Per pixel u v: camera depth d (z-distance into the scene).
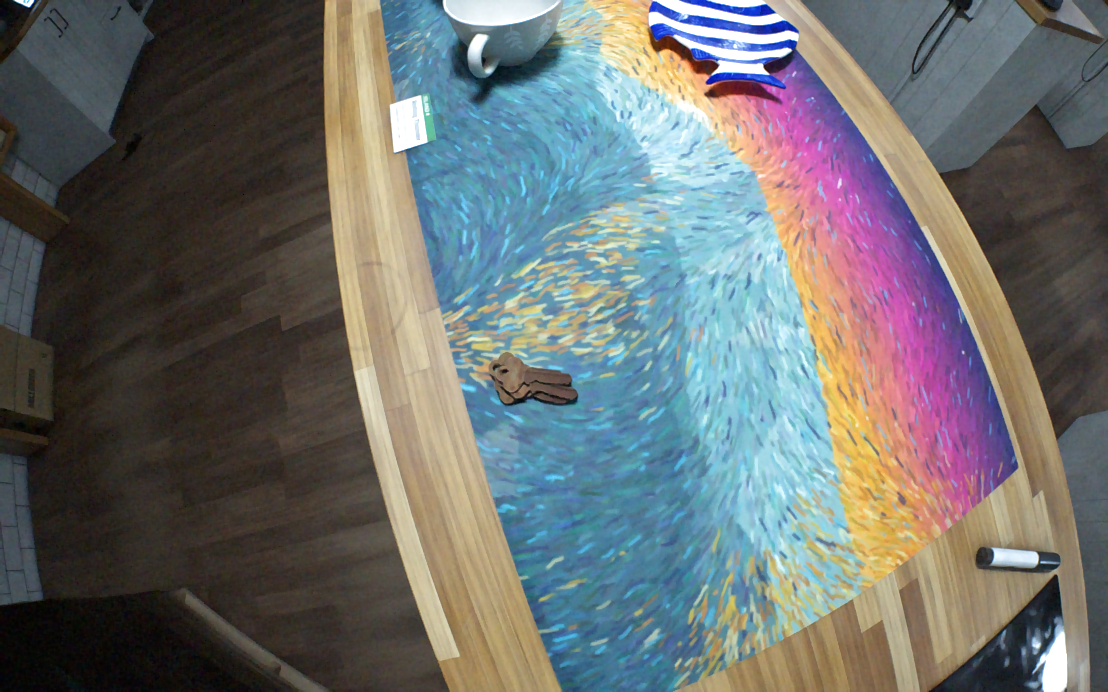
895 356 0.337
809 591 0.289
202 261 1.388
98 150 1.573
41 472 1.141
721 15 0.437
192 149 1.551
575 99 0.405
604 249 0.361
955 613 0.276
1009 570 0.282
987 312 0.351
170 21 1.948
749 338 0.341
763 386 0.331
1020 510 0.297
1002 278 1.379
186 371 1.274
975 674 0.254
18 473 1.075
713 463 0.317
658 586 0.294
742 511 0.307
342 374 1.274
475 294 0.351
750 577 0.294
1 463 0.986
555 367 0.335
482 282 0.353
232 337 1.306
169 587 1.070
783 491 0.310
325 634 1.068
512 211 0.370
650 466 0.316
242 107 1.604
